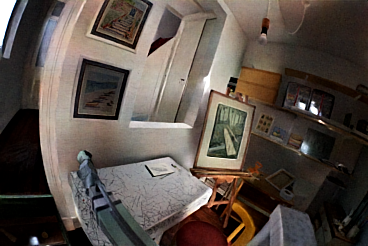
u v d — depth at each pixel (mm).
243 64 1983
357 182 685
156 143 1237
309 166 1288
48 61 432
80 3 415
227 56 1634
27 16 617
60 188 612
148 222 549
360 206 434
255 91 1549
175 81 1920
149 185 834
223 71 1678
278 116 1626
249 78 1602
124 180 791
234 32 1576
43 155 514
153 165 1072
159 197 756
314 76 1145
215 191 1280
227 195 1814
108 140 866
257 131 1745
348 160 920
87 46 574
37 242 266
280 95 1617
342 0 359
